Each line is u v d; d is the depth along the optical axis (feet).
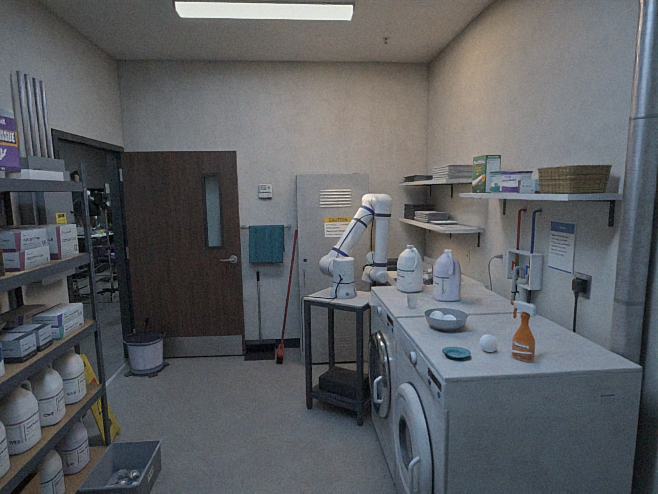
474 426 4.894
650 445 5.326
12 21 7.944
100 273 28.467
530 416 4.937
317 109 13.372
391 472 7.766
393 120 13.620
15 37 8.018
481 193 8.130
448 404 4.826
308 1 8.985
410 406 5.748
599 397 4.976
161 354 12.708
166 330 13.469
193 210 12.968
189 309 13.407
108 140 11.956
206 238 13.101
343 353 12.930
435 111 12.952
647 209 5.025
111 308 19.694
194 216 12.996
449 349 5.476
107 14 9.480
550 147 7.227
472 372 4.888
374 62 13.313
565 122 6.813
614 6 5.724
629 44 5.488
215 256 13.204
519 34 8.107
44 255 6.522
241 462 8.320
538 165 7.594
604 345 6.079
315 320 12.706
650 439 5.324
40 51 8.810
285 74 13.141
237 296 13.421
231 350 13.663
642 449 5.453
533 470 5.044
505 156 8.764
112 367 12.980
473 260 10.475
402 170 13.875
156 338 12.415
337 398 9.843
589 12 6.203
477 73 9.973
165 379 12.086
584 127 6.374
